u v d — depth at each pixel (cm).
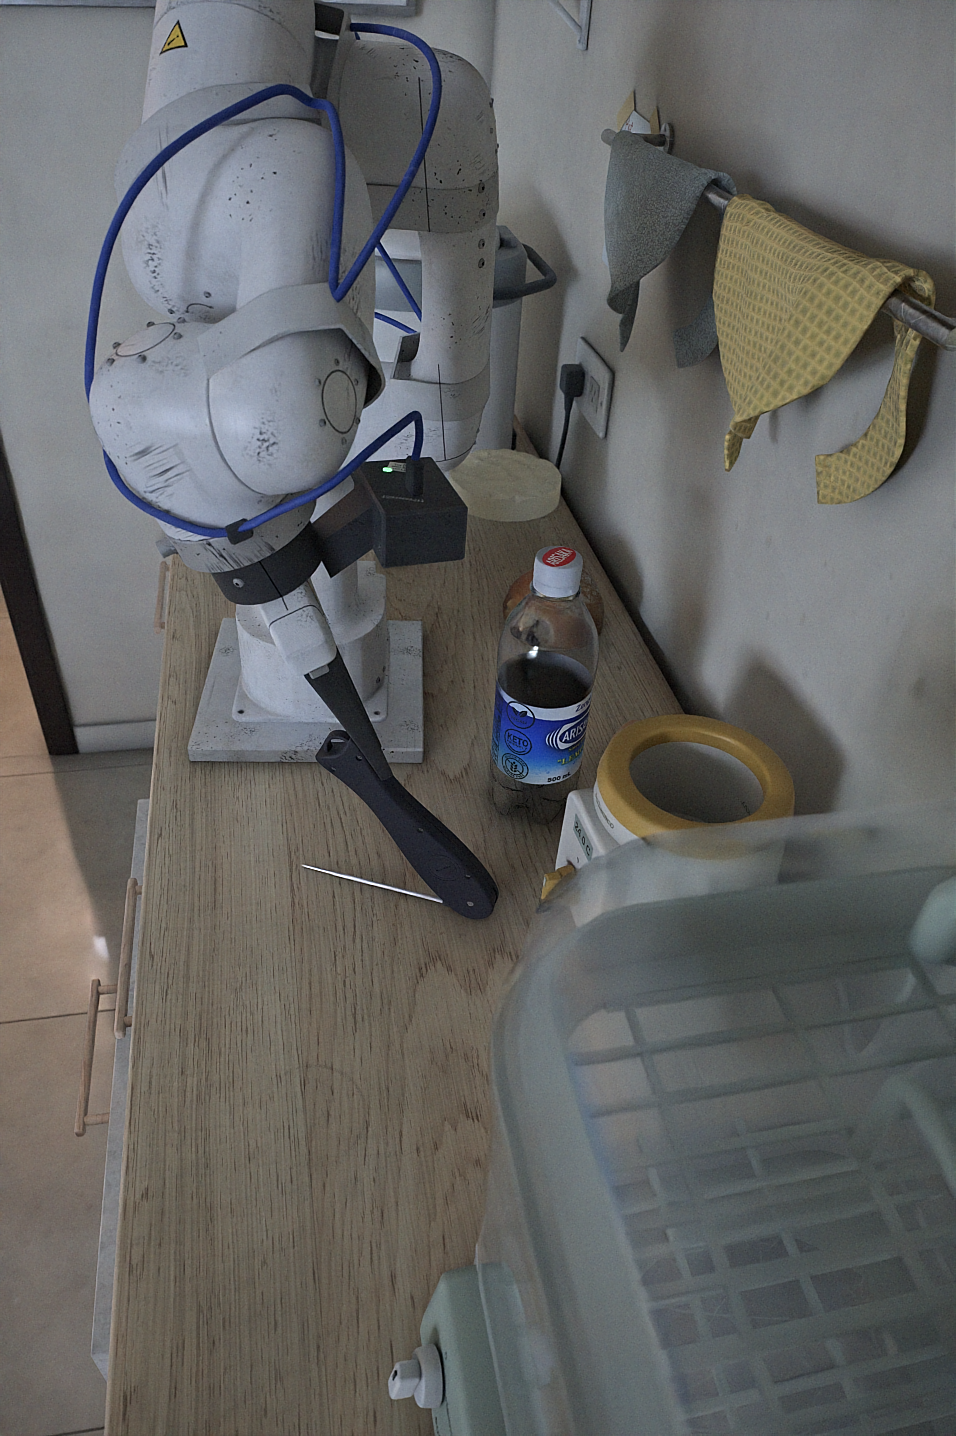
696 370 83.5
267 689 81.4
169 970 64.5
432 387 65.9
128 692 199.4
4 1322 121.5
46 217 143.8
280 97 45.0
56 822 189.8
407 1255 51.3
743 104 71.2
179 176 43.5
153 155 44.5
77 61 132.5
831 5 59.1
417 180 56.7
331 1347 47.7
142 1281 49.5
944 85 50.1
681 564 90.3
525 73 126.1
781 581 72.3
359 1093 58.5
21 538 173.3
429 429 68.2
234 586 50.7
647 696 90.5
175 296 46.6
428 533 51.3
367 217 45.1
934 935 27.1
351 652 79.8
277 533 48.1
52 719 198.4
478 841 75.2
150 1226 51.7
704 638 86.7
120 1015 72.8
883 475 55.0
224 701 84.2
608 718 87.7
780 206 67.6
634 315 86.6
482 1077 59.7
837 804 67.2
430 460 55.4
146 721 203.9
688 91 79.9
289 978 64.6
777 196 67.8
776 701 74.6
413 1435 44.9
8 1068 149.0
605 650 95.9
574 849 65.2
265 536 47.8
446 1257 51.4
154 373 42.5
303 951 66.3
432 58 46.0
